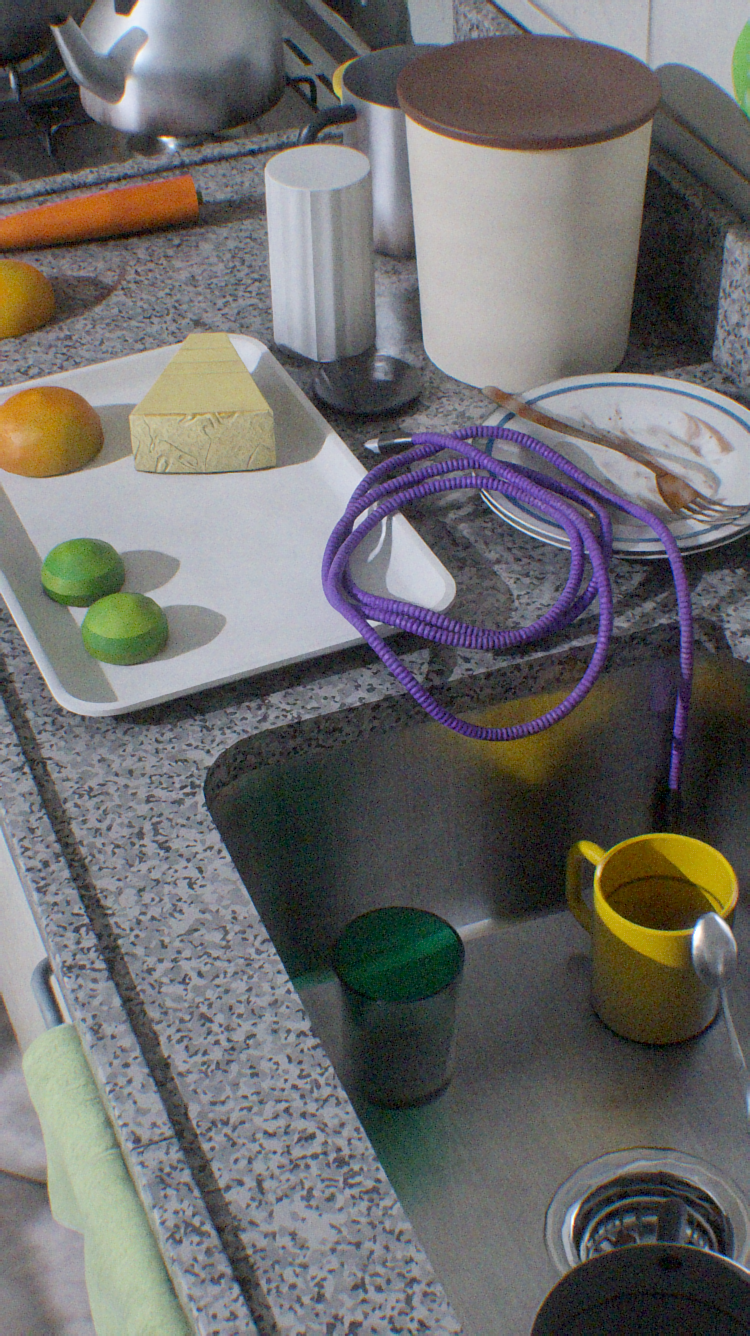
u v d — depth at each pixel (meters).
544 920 1.271
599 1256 0.948
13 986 1.834
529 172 1.264
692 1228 1.132
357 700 1.142
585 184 1.276
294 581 1.223
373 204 1.505
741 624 1.185
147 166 1.644
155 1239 0.910
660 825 1.267
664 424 1.319
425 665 1.164
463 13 1.655
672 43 1.400
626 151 1.280
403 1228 0.875
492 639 1.157
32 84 1.958
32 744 1.122
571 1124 1.157
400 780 1.185
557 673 1.179
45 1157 1.993
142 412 1.288
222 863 1.048
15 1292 1.872
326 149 1.380
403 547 1.231
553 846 1.256
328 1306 0.845
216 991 0.982
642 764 1.246
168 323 1.462
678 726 1.218
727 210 1.360
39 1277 1.884
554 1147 1.145
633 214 1.324
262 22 1.755
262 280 1.505
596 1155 1.140
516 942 1.261
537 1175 1.131
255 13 1.752
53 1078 0.989
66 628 1.195
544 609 1.199
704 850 1.190
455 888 1.246
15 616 1.179
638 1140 1.147
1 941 1.831
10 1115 2.034
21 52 1.907
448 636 1.153
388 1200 0.886
